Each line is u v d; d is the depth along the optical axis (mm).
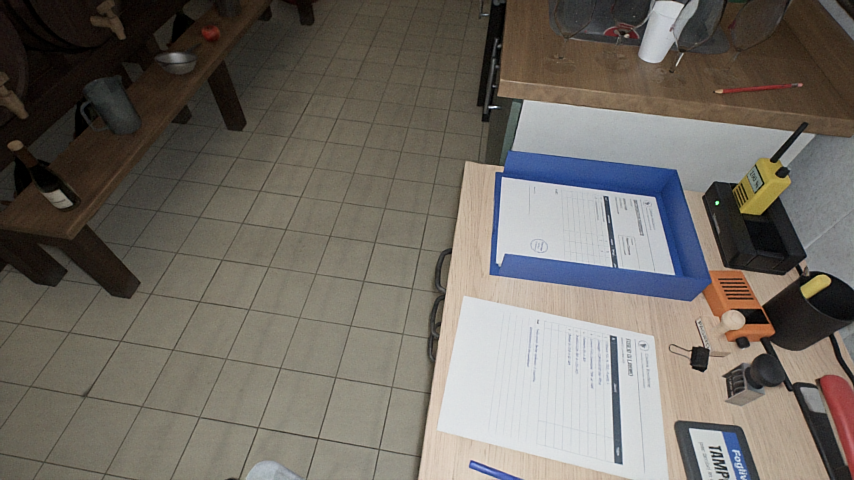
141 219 1718
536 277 710
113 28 1449
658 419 587
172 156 1945
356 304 1514
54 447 1209
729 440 559
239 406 1292
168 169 1894
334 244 1671
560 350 644
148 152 1956
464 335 654
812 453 568
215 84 1867
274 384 1335
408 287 1563
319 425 1266
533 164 840
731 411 598
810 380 628
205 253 1627
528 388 608
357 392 1328
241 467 1193
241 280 1560
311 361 1383
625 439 570
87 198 1275
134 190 1812
